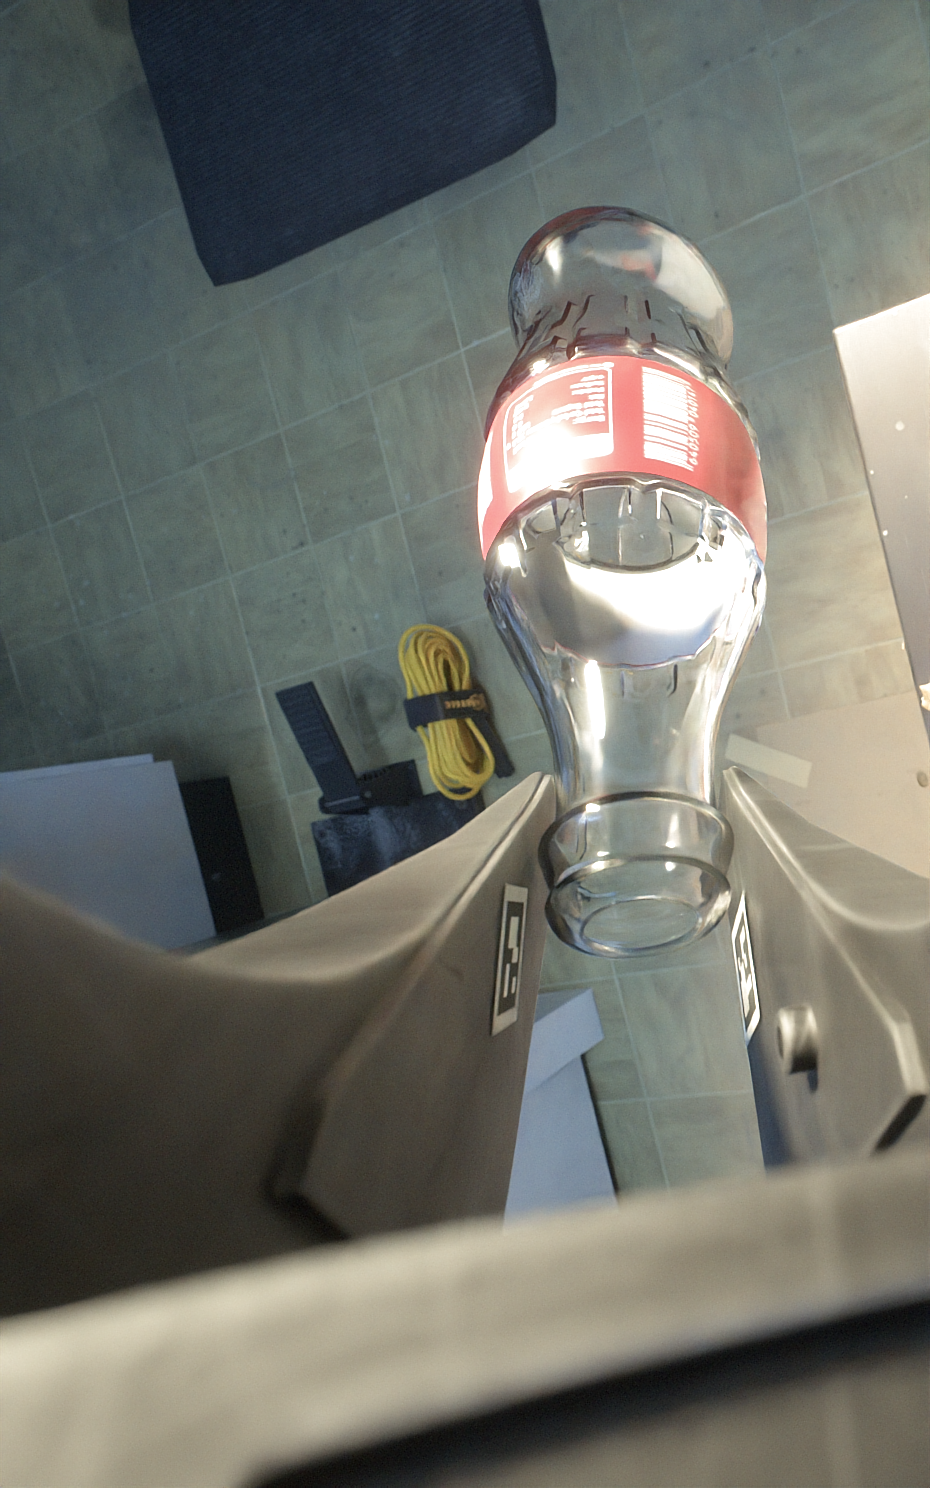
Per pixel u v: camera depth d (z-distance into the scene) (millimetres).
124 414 1840
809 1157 83
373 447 1652
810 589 1407
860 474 1363
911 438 408
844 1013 68
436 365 1590
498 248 1527
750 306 1393
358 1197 51
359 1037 52
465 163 1525
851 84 1311
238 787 1847
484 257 1537
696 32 1378
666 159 1414
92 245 1816
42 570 1960
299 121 1624
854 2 1298
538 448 136
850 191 1326
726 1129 1553
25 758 2037
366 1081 51
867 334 409
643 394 144
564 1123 1541
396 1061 57
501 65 1484
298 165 1634
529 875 107
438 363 1589
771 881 96
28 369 1908
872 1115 62
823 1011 75
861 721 1397
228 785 1845
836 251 1342
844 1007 68
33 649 1994
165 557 1846
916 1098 54
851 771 1410
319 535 1714
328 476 1693
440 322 1579
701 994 1542
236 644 1809
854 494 1369
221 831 1815
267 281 1691
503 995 91
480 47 1493
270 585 1765
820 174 1338
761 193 1370
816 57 1323
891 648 1374
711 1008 1539
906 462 409
